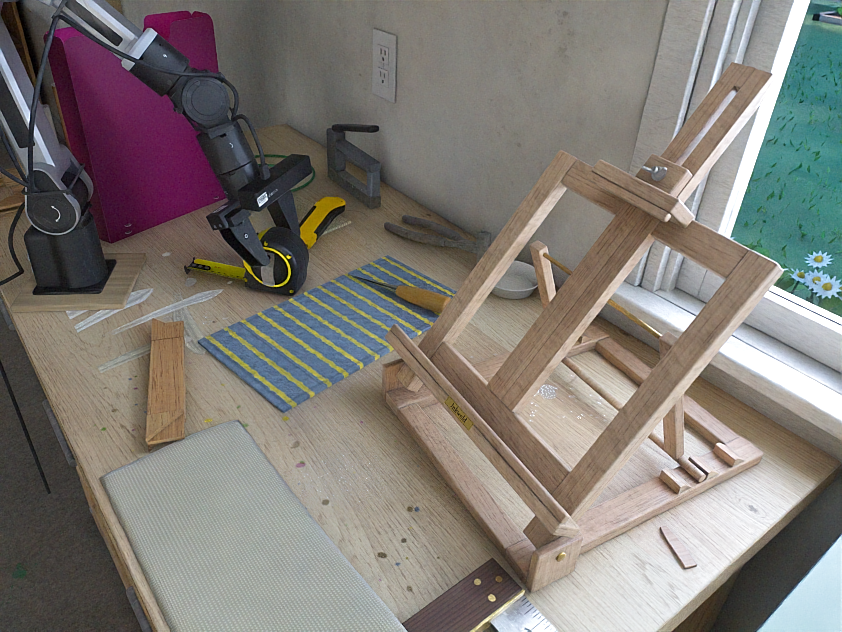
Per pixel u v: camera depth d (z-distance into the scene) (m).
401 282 1.008
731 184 0.793
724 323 0.544
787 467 0.733
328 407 0.780
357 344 0.876
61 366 0.820
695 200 0.819
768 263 0.536
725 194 0.803
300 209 1.199
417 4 1.088
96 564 1.612
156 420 0.723
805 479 0.719
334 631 0.539
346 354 0.857
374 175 1.189
